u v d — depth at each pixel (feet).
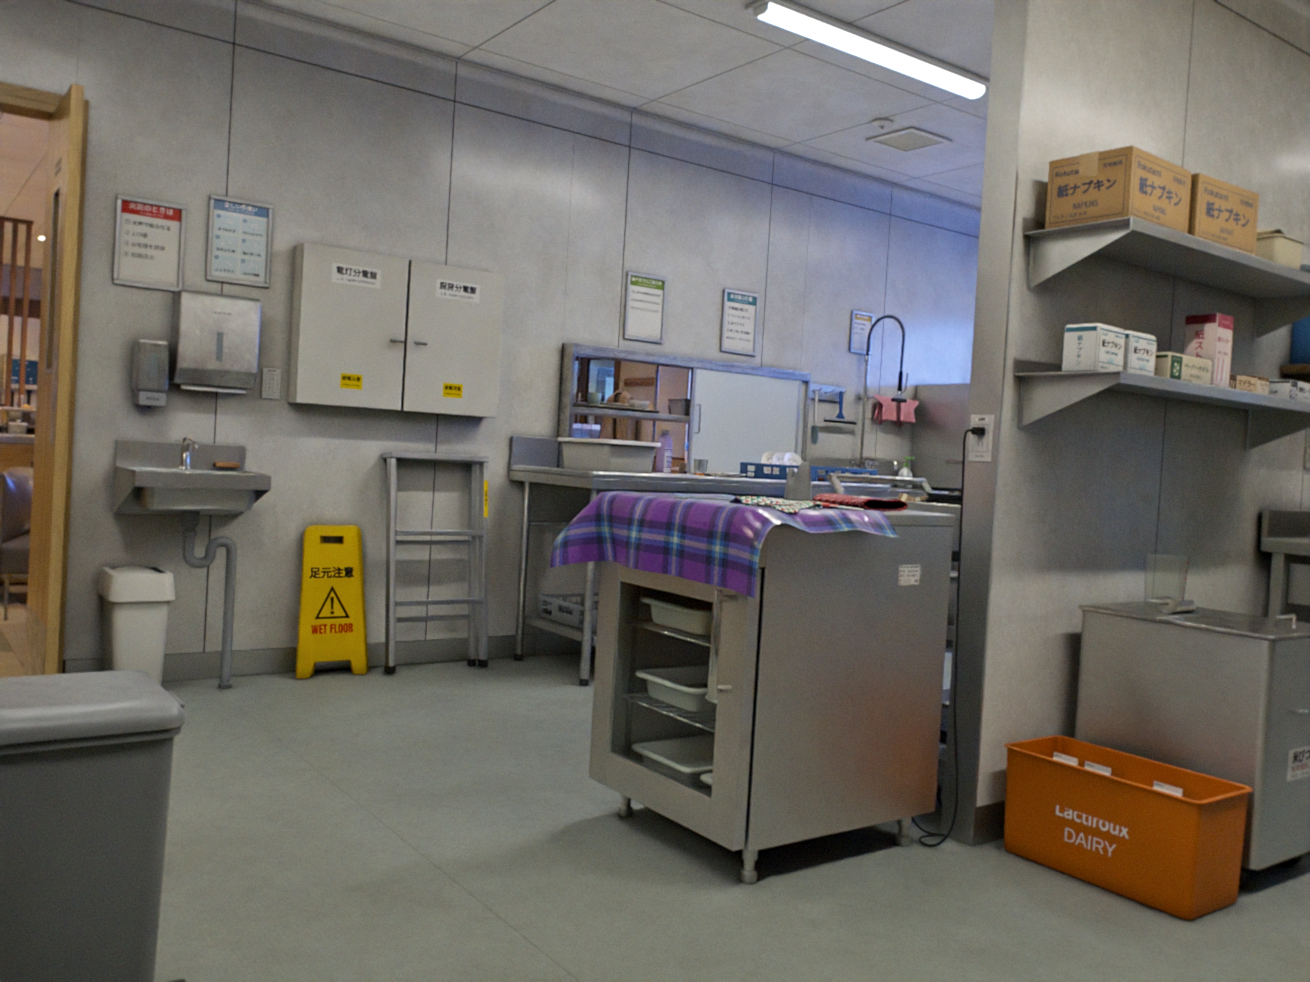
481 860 8.243
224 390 13.462
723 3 12.913
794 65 14.785
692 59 14.786
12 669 13.598
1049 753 9.495
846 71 14.895
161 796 5.196
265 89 13.805
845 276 19.982
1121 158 8.573
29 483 15.866
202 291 13.493
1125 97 9.941
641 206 17.261
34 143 21.368
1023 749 9.273
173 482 12.250
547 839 8.769
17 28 12.203
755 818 7.940
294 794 9.503
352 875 7.817
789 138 18.116
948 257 21.624
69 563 12.792
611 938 7.048
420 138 15.048
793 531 8.009
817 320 19.629
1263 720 8.379
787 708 8.069
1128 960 7.173
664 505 8.530
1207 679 8.726
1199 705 8.771
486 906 7.428
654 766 9.189
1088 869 8.501
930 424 20.893
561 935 7.049
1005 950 7.215
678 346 17.835
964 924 7.593
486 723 12.322
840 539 8.300
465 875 7.938
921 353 21.308
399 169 14.895
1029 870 8.712
